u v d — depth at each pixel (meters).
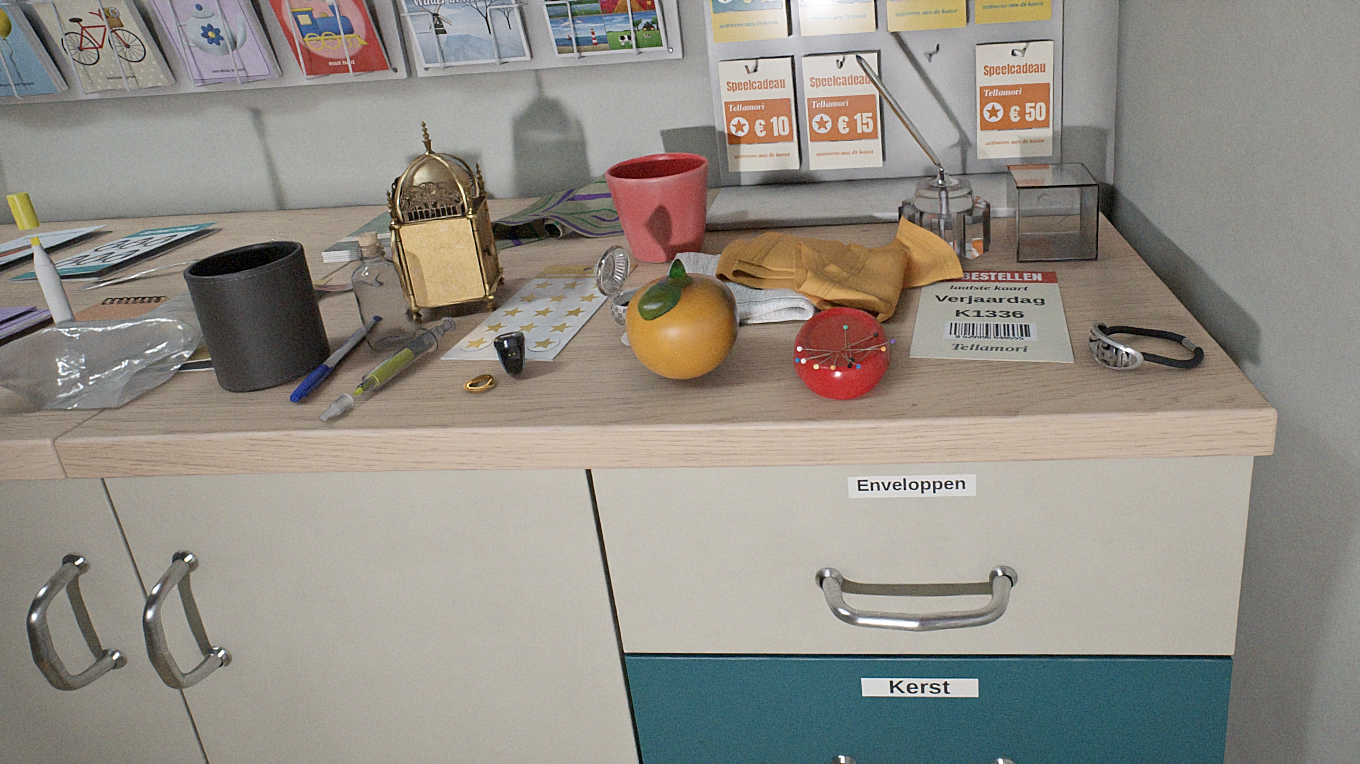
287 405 0.597
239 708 0.670
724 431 0.531
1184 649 0.581
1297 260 0.591
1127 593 0.571
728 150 1.005
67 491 0.615
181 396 0.623
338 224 1.055
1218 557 0.557
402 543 0.607
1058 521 0.557
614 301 0.666
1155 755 0.612
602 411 0.557
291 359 0.631
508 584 0.610
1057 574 0.571
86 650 0.662
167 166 1.149
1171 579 0.565
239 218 1.122
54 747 0.698
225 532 0.616
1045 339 0.607
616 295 0.665
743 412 0.543
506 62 1.045
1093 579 0.570
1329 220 0.546
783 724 0.631
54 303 0.674
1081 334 0.613
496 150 1.104
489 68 1.056
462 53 1.037
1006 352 0.593
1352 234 0.520
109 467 0.578
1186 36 0.780
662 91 1.063
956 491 0.556
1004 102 0.961
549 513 0.588
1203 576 0.562
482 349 0.661
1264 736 0.687
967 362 0.585
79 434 0.580
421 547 0.606
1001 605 0.545
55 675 0.613
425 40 1.031
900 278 0.709
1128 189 0.989
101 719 0.684
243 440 0.563
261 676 0.657
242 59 1.054
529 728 0.653
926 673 0.606
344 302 0.787
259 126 1.120
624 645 0.620
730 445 0.534
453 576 0.612
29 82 1.089
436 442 0.551
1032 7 0.937
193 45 1.048
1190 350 0.577
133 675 0.667
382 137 1.111
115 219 1.169
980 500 0.557
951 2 0.910
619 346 0.652
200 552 0.624
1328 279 0.551
